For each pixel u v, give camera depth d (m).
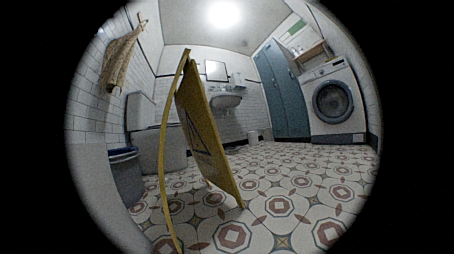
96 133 0.162
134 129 0.471
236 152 1.070
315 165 0.320
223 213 0.219
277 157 0.646
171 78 1.156
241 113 1.588
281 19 0.621
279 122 1.144
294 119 0.901
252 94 1.749
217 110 1.416
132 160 0.270
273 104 1.198
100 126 0.194
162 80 1.096
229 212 0.221
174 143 0.633
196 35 1.095
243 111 1.607
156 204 0.230
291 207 0.164
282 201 0.208
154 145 0.555
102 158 0.056
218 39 1.297
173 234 0.076
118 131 0.362
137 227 0.059
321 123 0.535
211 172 0.290
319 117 0.531
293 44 0.788
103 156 0.060
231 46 1.539
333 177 0.163
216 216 0.207
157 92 1.063
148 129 0.551
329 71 0.324
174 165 0.633
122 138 0.401
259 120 1.746
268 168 0.504
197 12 0.589
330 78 0.343
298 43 0.699
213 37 1.226
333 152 0.325
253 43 1.424
